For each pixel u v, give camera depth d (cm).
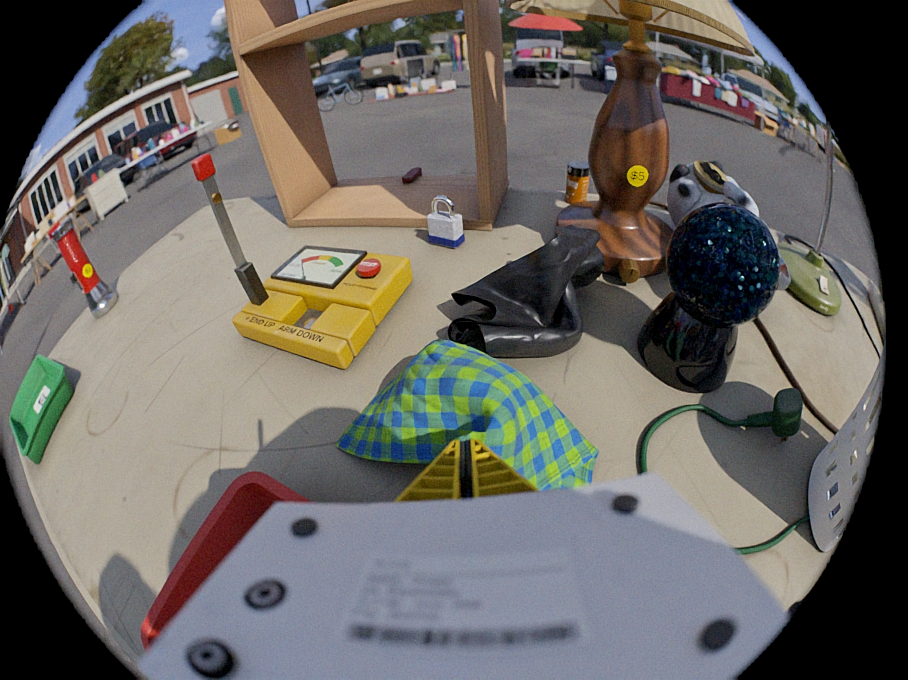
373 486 22.1
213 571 16.5
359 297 31.3
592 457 20.1
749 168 278.4
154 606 12.5
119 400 30.2
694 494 18.3
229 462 24.2
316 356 29.6
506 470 11.6
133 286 50.2
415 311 34.3
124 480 23.0
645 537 5.2
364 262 33.4
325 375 29.7
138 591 15.9
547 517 6.5
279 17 35.8
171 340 36.5
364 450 22.7
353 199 54.0
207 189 24.5
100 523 19.6
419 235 45.3
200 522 20.6
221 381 30.5
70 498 20.8
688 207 33.2
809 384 21.2
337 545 6.2
